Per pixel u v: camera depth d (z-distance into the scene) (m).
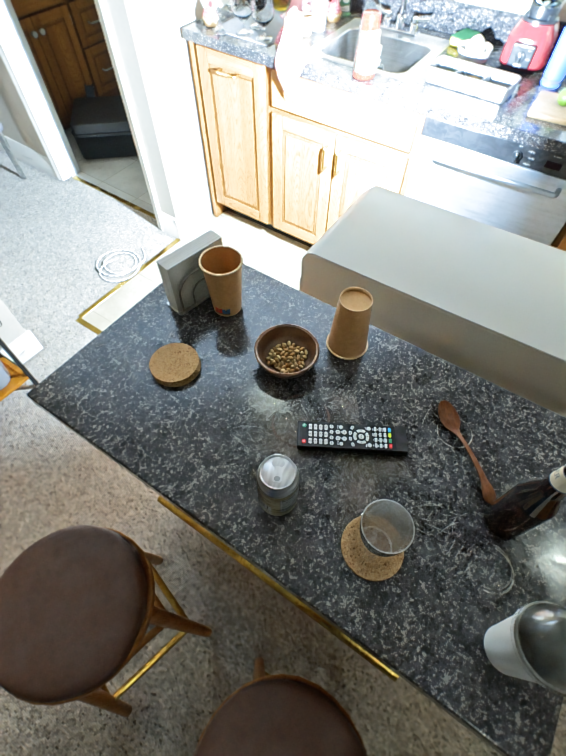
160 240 2.516
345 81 1.640
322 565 0.681
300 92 1.791
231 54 1.830
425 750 1.270
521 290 1.077
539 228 1.628
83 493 1.676
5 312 1.837
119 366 0.891
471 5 1.773
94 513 1.633
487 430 0.817
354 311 0.802
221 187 2.436
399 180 1.808
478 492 0.750
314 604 0.651
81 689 0.812
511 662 0.546
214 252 0.907
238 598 1.478
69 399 0.845
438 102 1.539
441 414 0.825
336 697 1.333
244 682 1.350
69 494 1.673
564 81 1.626
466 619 0.643
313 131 1.877
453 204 1.747
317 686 0.853
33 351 2.029
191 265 0.910
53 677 0.813
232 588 1.495
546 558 0.692
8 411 1.874
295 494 0.667
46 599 0.885
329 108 1.768
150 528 1.604
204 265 0.903
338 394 0.858
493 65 1.703
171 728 1.290
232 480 0.757
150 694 1.333
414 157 1.707
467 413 0.837
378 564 0.677
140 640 0.896
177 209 2.399
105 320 2.167
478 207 1.699
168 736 1.280
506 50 1.650
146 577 0.957
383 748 1.271
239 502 0.735
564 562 0.689
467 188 1.673
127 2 1.670
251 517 0.721
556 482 0.562
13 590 0.894
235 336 0.939
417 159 1.704
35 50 2.716
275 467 0.644
